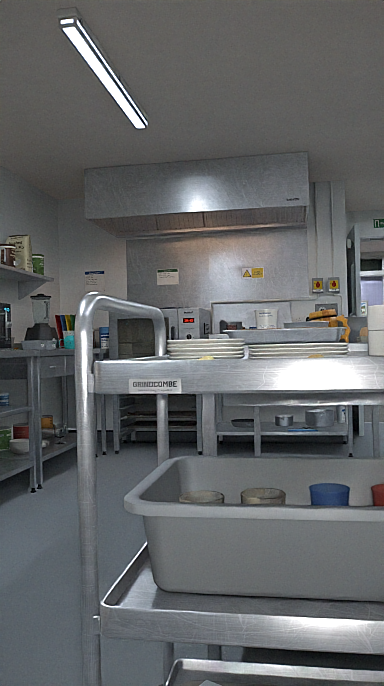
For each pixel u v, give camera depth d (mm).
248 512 820
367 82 3310
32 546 2707
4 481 4072
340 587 834
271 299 5426
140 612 785
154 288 5613
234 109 3659
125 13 2568
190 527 861
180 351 1120
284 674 1239
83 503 802
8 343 3737
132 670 1641
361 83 3322
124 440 5609
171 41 2818
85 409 802
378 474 1128
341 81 3292
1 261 4369
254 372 758
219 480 1179
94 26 2667
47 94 3374
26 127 3870
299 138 4203
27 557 2564
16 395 4838
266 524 841
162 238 5598
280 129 4019
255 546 848
